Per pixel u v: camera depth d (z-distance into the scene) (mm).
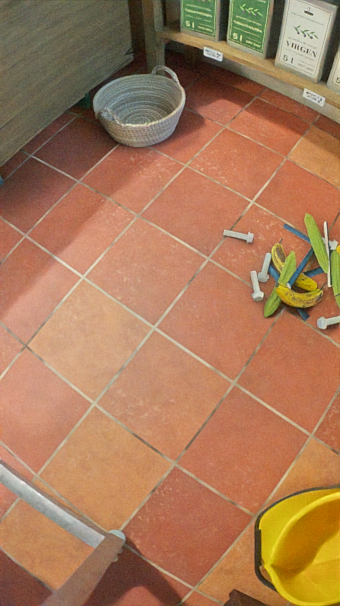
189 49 1361
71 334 1020
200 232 1117
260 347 988
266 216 1131
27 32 854
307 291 1038
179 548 809
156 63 1238
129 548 812
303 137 1257
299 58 911
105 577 782
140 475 883
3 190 1215
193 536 820
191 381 964
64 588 398
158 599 755
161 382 966
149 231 1124
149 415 937
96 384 970
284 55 933
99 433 924
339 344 979
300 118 1297
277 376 958
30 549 809
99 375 978
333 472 856
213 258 1085
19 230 1149
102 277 1077
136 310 1038
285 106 1324
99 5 977
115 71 1298
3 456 904
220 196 1162
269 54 1000
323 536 779
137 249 1104
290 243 1095
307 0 710
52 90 1114
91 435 923
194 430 919
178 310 1033
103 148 1258
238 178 1187
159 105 1311
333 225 1115
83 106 1345
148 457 899
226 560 790
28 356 1002
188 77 1401
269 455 886
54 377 979
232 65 1379
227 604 699
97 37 1091
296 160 1214
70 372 983
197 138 1258
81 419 938
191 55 1387
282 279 995
